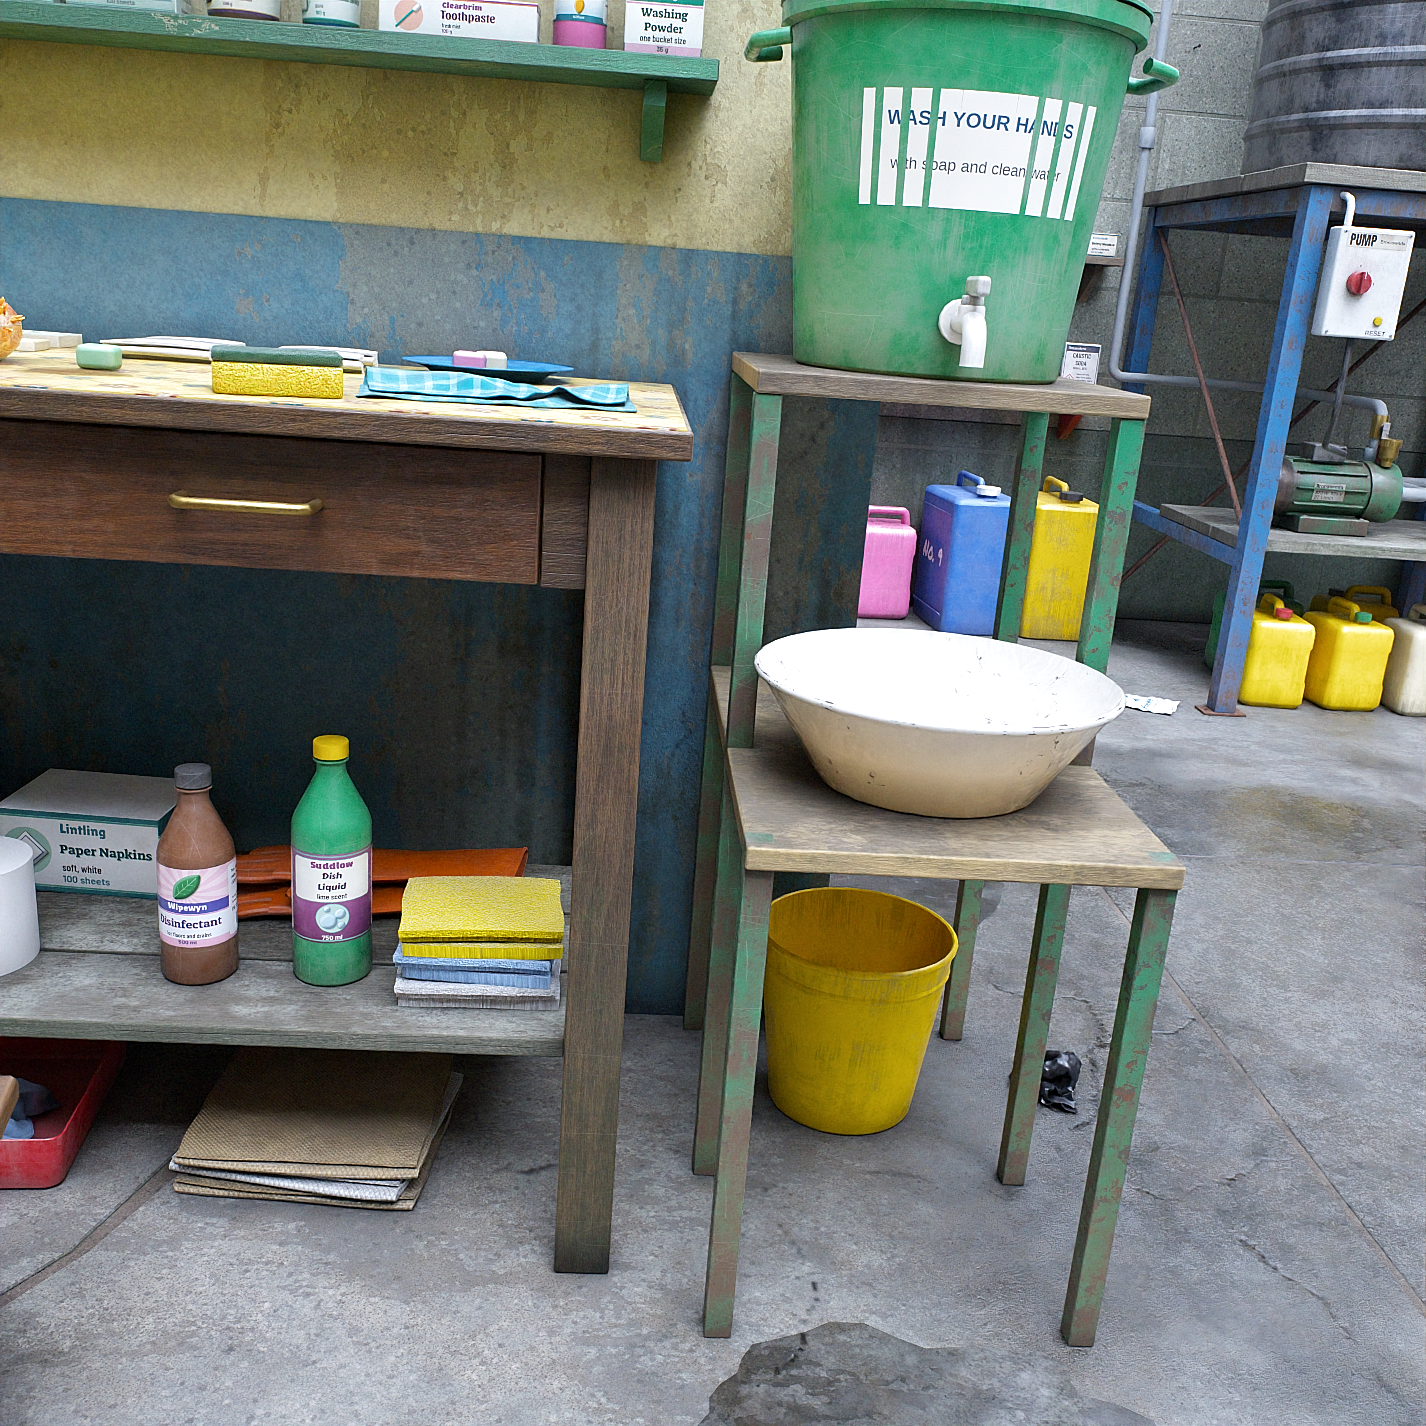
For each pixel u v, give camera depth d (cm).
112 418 100.2
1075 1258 121.4
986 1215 139.2
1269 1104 163.5
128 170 141.8
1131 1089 114.8
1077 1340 122.0
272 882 143.4
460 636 157.5
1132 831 115.0
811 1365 117.8
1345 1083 168.9
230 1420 108.0
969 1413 114.0
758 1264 129.7
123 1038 121.4
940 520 384.9
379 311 146.8
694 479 153.6
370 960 132.1
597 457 105.2
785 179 145.1
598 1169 123.5
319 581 154.9
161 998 125.1
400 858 147.2
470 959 125.1
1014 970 191.4
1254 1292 130.9
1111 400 120.6
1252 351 399.6
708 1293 118.8
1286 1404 117.5
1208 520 339.9
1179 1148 152.9
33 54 138.2
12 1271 121.9
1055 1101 158.2
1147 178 384.3
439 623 156.9
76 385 102.4
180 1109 146.7
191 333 146.5
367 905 129.4
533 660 158.7
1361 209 293.2
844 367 124.6
